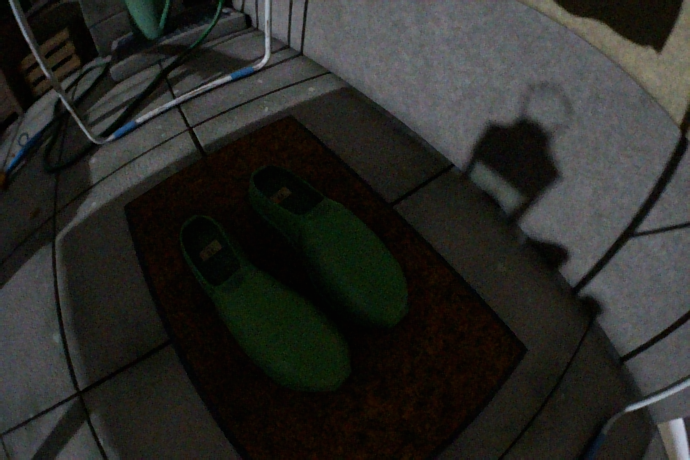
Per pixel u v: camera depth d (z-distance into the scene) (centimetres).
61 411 21.9
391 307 29.0
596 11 15.4
